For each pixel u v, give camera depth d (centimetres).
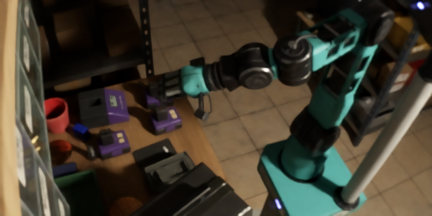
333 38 68.4
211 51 294.2
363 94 250.2
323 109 93.1
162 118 121.9
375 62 210.0
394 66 182.1
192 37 305.8
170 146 121.6
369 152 89.3
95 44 145.9
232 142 233.6
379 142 84.2
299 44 66.2
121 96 131.3
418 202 206.8
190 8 336.2
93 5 166.0
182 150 121.1
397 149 234.8
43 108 87.0
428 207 204.3
